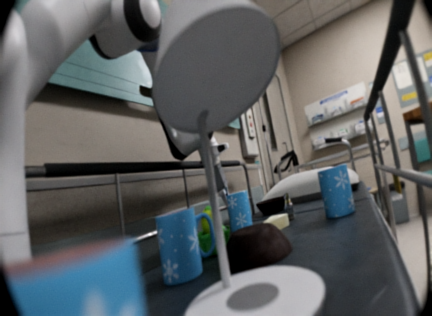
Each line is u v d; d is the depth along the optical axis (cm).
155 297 39.9
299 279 28.1
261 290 28.3
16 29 21.9
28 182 51.9
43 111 58.8
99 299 8.0
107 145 75.4
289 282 28.2
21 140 27.0
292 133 330.2
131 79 85.4
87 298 7.6
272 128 256.9
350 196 62.1
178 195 100.1
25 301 6.1
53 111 61.4
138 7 43.8
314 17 319.0
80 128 68.1
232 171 147.8
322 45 345.7
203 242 59.6
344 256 34.9
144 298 40.5
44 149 57.4
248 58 29.6
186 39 23.5
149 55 58.9
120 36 47.5
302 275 29.0
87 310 7.5
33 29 30.7
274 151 242.5
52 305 6.6
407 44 25.2
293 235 57.9
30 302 6.2
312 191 112.9
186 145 77.6
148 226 80.4
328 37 339.9
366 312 19.8
